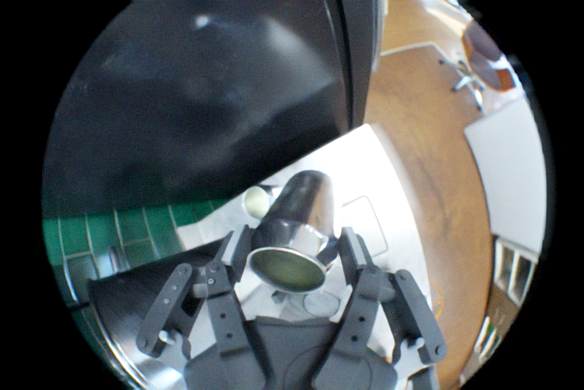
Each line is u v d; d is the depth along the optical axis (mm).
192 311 65
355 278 81
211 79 142
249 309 191
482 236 750
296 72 191
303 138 441
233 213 442
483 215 751
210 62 118
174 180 307
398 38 873
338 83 248
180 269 68
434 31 643
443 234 931
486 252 711
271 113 269
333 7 94
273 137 362
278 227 100
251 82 178
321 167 358
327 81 234
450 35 542
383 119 1063
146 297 100
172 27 54
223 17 72
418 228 1015
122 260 223
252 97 208
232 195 663
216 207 643
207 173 368
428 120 925
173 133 186
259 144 364
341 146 340
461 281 823
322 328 50
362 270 75
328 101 301
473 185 799
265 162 491
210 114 198
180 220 457
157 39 55
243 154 373
